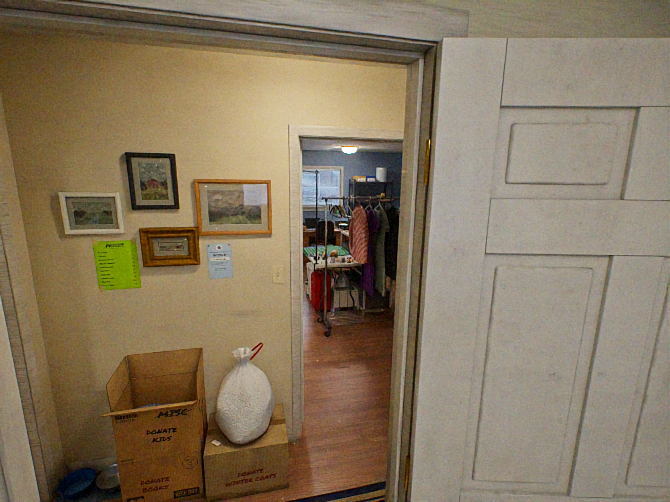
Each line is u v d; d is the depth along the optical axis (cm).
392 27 62.3
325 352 360.9
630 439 77.8
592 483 79.2
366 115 206.3
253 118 192.0
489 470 79.6
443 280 70.3
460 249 68.9
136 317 198.7
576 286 70.2
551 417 76.4
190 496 192.1
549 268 69.8
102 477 202.1
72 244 183.6
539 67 61.8
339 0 58.8
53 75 167.1
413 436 79.5
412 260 78.1
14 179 171.1
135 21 57.2
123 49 171.6
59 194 175.0
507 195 67.6
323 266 432.0
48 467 188.2
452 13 63.7
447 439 77.8
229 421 187.5
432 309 71.6
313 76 194.9
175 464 186.1
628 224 67.0
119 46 171.0
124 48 171.6
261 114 192.5
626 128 64.5
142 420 176.7
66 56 166.8
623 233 67.4
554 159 65.3
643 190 65.6
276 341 221.9
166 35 59.9
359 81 201.4
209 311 207.9
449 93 63.1
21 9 53.5
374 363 340.1
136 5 53.1
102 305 193.2
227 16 56.3
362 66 200.1
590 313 72.0
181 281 200.6
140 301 197.5
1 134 163.2
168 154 182.9
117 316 196.2
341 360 345.1
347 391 294.1
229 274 206.0
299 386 231.2
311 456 224.2
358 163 776.3
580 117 64.3
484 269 70.7
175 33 59.0
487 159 65.3
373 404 277.3
